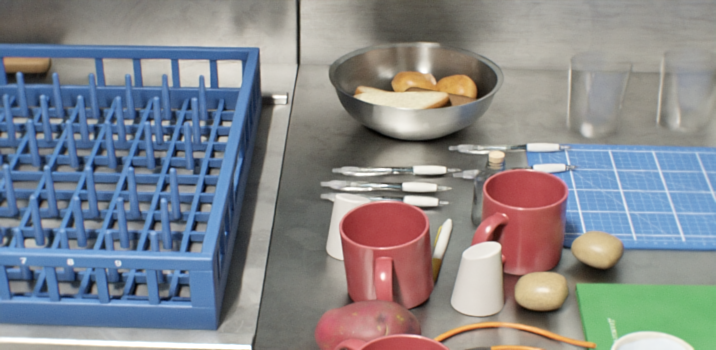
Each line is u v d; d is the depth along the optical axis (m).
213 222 1.263
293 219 1.443
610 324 1.262
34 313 1.254
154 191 1.492
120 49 1.620
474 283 1.269
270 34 1.771
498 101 1.705
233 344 1.225
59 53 1.625
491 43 1.772
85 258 1.210
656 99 1.718
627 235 1.416
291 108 1.699
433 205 1.465
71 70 1.774
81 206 1.461
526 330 1.268
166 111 1.607
